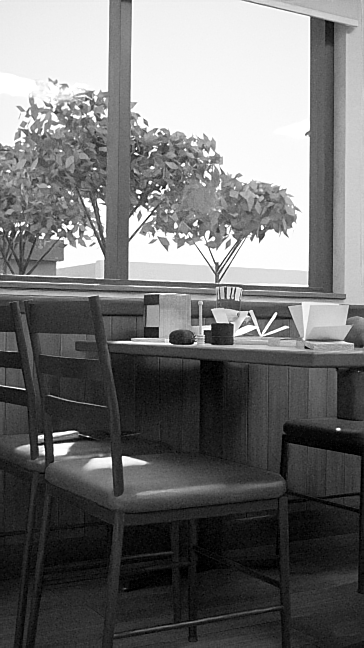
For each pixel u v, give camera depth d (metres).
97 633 2.212
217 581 2.687
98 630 2.234
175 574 2.251
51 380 2.748
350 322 2.032
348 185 3.340
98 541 2.824
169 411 2.955
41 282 2.724
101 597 2.512
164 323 2.716
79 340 2.794
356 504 3.356
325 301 3.285
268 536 3.151
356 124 3.359
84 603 2.454
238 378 3.090
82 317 1.663
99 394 2.828
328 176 3.381
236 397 3.086
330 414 3.292
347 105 3.338
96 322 1.615
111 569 1.630
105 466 1.874
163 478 1.736
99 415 1.679
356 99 3.360
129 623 2.291
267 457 3.154
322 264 3.378
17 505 2.693
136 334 2.894
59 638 2.171
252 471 1.834
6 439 2.322
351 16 3.310
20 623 2.042
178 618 2.251
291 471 3.204
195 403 3.004
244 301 3.086
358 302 3.364
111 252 2.982
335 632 2.235
